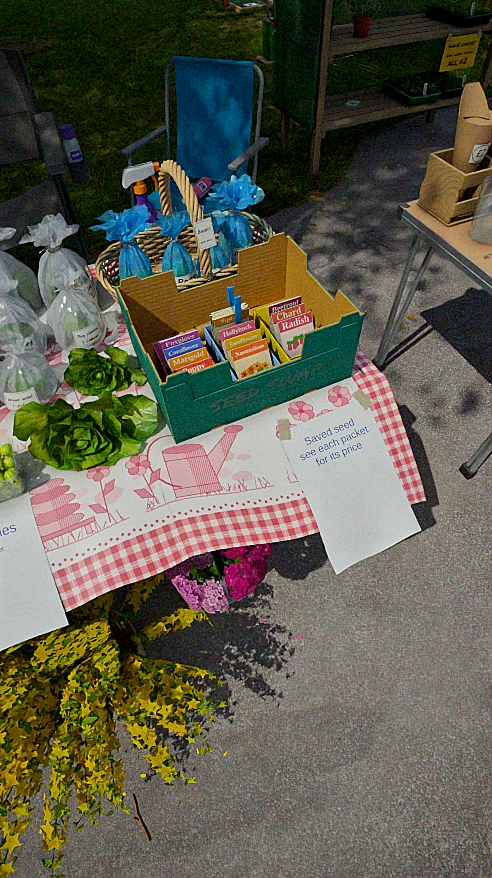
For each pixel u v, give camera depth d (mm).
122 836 1078
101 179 3036
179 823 1090
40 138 1915
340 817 1086
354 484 938
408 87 2940
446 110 3538
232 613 1381
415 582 1414
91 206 2829
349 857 1041
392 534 961
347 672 1275
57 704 1000
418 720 1199
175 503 868
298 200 2775
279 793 1119
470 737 1171
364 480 947
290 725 1205
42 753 877
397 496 963
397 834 1062
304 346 841
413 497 983
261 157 3137
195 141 2180
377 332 2072
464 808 1085
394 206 2703
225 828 1082
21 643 942
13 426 849
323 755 1163
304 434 935
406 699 1229
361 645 1314
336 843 1057
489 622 1336
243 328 939
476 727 1183
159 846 1065
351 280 2299
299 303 975
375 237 2517
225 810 1103
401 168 2982
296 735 1191
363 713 1214
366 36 2529
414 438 1728
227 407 877
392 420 981
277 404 945
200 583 978
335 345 879
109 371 980
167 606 1399
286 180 2930
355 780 1129
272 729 1201
